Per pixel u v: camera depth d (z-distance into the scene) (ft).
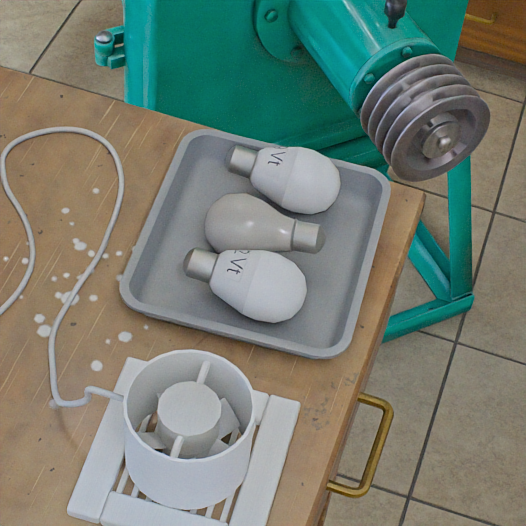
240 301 3.419
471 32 8.421
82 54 8.595
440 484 6.677
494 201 8.011
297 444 3.292
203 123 5.731
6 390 3.328
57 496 3.141
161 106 5.516
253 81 5.671
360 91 5.029
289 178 3.651
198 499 3.069
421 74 4.851
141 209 3.765
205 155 3.883
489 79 8.747
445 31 6.030
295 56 5.569
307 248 3.555
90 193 3.790
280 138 6.073
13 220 3.701
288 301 3.408
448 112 4.901
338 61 5.076
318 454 3.278
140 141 3.943
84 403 3.131
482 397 7.052
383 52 4.931
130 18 5.327
